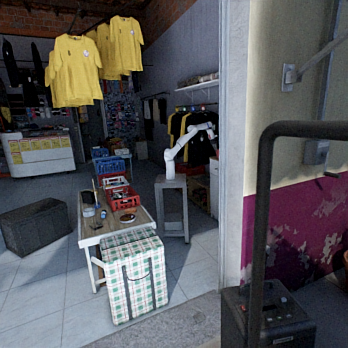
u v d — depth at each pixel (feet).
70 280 6.475
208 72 10.535
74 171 19.287
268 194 1.247
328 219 5.528
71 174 18.342
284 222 4.832
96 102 25.259
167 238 8.363
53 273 6.806
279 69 3.779
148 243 5.080
